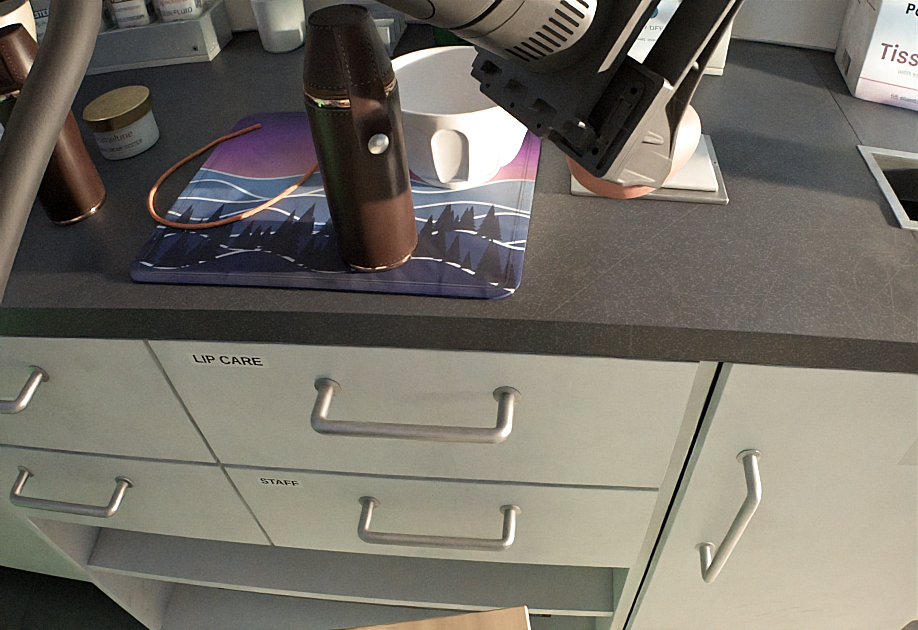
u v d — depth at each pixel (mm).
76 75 65
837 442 494
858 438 489
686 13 251
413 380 459
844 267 447
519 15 222
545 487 562
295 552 901
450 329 415
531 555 668
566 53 251
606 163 273
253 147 530
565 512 594
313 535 660
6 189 62
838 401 456
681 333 408
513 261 436
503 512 596
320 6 696
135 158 531
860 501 563
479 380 455
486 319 407
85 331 428
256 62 652
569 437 503
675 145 324
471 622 373
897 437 486
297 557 896
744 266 443
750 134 561
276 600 1120
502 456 528
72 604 1181
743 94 613
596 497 571
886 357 415
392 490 578
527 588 879
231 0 685
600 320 406
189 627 1078
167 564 879
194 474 578
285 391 475
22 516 740
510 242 449
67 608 1174
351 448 529
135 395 488
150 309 409
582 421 487
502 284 421
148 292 418
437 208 473
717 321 408
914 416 465
